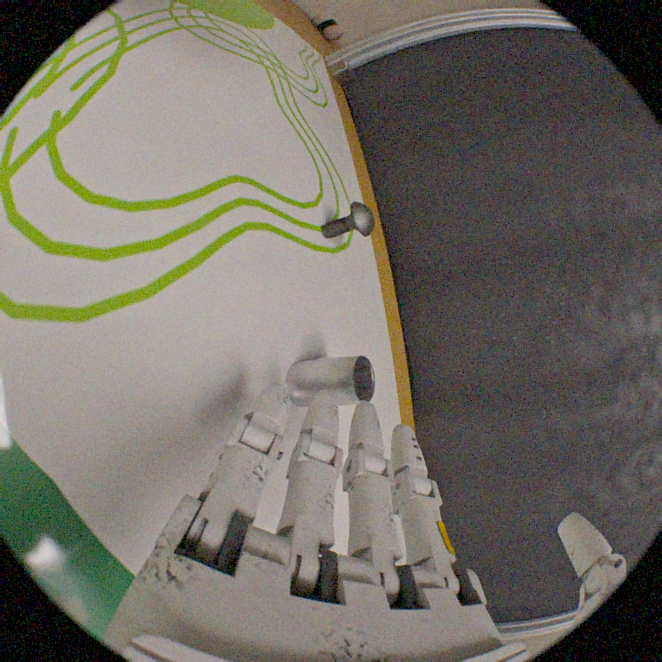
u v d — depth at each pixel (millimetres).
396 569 51
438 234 355
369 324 286
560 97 202
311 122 263
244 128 171
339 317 239
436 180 341
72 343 74
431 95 327
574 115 196
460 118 306
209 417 123
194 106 130
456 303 339
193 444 112
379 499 72
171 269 118
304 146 240
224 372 136
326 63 371
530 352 291
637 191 165
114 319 91
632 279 193
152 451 94
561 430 252
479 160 302
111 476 75
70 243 74
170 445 102
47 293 66
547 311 272
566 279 255
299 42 292
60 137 59
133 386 94
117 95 81
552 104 215
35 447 51
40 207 59
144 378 99
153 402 101
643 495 140
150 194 109
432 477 364
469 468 331
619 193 189
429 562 54
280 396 99
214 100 145
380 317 313
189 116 128
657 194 137
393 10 417
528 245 288
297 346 187
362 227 212
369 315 290
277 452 73
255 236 169
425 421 357
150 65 94
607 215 212
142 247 105
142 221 105
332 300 234
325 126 292
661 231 148
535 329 283
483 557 299
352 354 247
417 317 368
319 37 443
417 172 352
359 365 167
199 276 131
